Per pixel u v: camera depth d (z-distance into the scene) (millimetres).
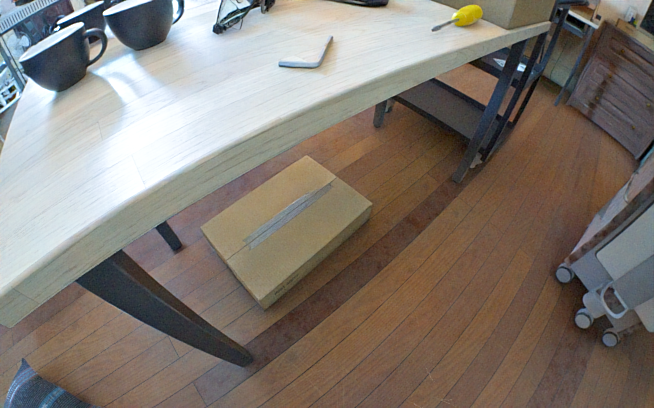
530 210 1027
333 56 240
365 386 682
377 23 312
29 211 136
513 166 1194
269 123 176
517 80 783
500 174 1159
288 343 763
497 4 346
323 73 218
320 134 1325
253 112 184
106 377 668
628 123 1244
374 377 695
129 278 224
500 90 748
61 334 733
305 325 795
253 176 1165
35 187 150
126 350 728
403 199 1075
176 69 240
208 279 887
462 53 285
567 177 1153
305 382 694
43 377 627
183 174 153
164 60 259
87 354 704
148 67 252
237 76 219
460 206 1049
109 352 718
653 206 377
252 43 268
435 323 779
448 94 1387
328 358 734
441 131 1346
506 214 1018
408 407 637
